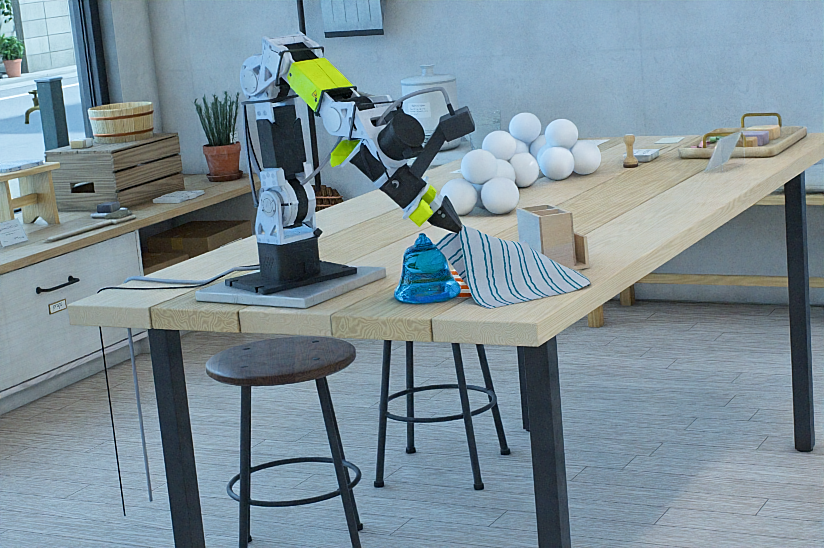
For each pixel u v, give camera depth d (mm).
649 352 4828
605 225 2935
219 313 2532
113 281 5173
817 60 5017
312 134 5874
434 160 5266
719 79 5176
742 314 5173
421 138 2368
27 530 3786
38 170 5241
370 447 4171
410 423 4066
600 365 4736
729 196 3112
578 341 5025
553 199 3253
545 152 3475
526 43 5462
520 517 3589
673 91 5257
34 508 3935
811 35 5008
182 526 2848
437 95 5370
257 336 5458
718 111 5201
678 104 5259
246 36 5980
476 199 3155
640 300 5469
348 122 2395
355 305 2481
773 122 5125
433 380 4737
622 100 5346
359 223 3187
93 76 6015
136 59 6105
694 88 5222
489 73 5551
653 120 5311
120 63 6021
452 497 3753
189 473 2837
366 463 4048
